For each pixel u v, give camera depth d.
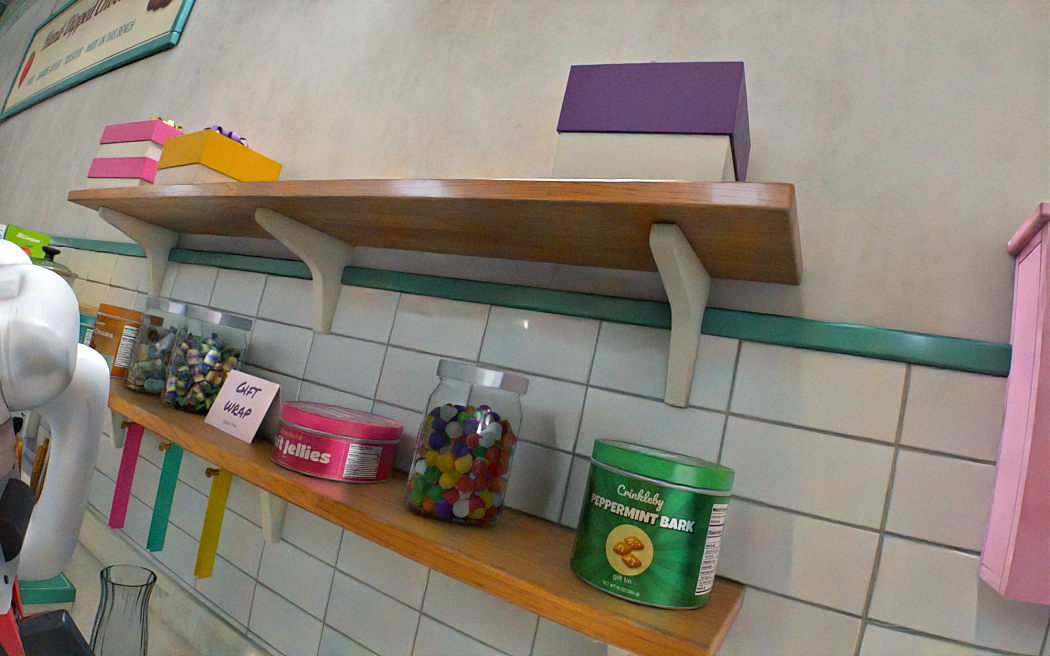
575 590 0.405
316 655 0.719
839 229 0.542
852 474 0.487
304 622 0.738
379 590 0.694
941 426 0.462
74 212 1.436
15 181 1.845
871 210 0.531
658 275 0.619
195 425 0.679
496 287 0.699
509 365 0.673
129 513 0.991
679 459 0.452
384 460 0.617
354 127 0.912
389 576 0.689
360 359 0.786
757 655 0.489
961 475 0.447
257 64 1.110
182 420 0.688
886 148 0.535
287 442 0.583
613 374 0.610
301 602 0.747
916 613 0.439
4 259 0.416
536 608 0.397
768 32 0.617
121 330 0.885
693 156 0.446
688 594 0.408
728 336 0.561
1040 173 0.465
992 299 0.468
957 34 0.520
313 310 0.817
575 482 0.605
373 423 0.617
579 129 0.487
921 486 0.459
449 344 0.720
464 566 0.430
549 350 0.652
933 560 0.443
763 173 0.588
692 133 0.449
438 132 0.819
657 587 0.402
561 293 0.655
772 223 0.404
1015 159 0.477
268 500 0.766
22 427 1.247
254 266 0.937
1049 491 0.351
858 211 0.537
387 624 0.676
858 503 0.480
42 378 0.315
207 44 1.251
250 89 1.100
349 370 0.791
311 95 0.990
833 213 0.548
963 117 0.506
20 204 1.740
